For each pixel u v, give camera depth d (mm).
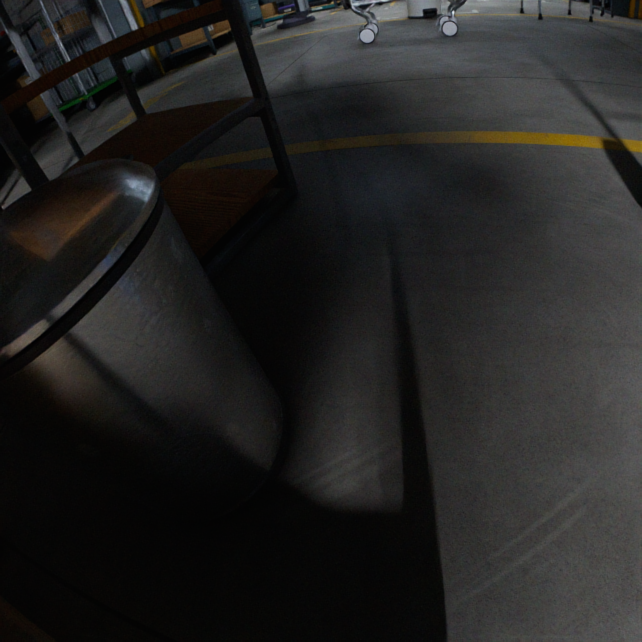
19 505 507
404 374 523
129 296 229
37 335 184
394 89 1288
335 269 688
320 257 718
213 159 1178
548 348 491
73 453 264
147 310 246
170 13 3273
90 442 257
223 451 362
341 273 677
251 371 406
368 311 608
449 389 492
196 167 1171
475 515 384
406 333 565
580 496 361
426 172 840
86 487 509
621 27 1903
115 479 310
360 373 540
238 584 388
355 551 390
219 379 334
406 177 841
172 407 289
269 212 831
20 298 178
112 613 379
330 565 385
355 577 371
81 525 468
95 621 373
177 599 385
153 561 421
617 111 923
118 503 483
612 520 332
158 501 364
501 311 550
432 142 935
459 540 371
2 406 201
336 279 670
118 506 480
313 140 1089
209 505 399
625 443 379
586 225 625
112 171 250
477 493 399
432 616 326
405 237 703
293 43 2608
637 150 761
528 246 622
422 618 327
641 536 309
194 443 325
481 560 351
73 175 255
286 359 584
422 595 343
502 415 450
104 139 1959
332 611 352
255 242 799
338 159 968
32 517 488
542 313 530
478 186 766
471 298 579
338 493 439
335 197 844
